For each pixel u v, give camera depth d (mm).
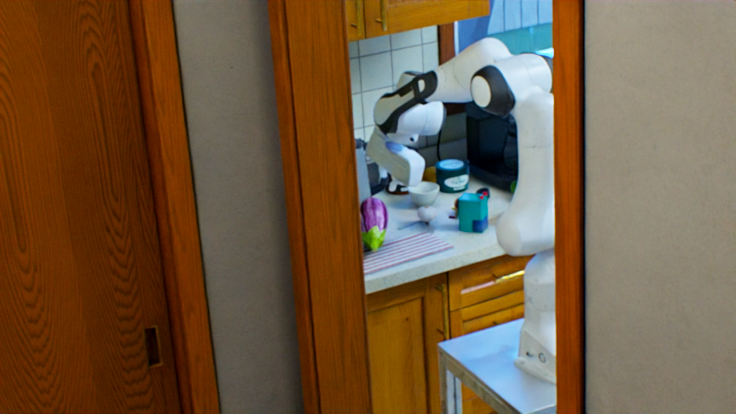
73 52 2543
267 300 2848
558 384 1935
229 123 2679
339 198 2742
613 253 1761
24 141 2548
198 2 2569
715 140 1528
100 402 2796
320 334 2820
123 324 2768
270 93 2704
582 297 1843
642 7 1592
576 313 1850
